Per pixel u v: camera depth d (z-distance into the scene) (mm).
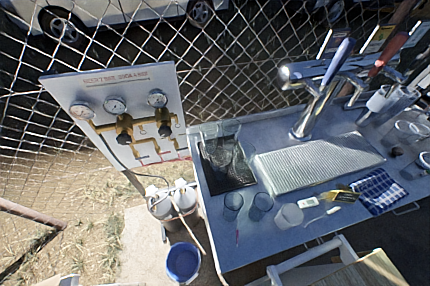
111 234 1436
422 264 1370
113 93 530
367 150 863
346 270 569
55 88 473
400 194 747
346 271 567
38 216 1229
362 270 570
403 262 1375
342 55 446
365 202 721
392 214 1601
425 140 950
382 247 1435
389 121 1034
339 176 776
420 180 800
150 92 535
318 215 692
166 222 1191
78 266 1283
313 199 714
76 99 512
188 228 1482
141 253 1363
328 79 503
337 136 914
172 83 561
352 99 626
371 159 830
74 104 487
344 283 548
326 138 903
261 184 766
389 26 542
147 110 613
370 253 654
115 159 694
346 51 437
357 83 594
